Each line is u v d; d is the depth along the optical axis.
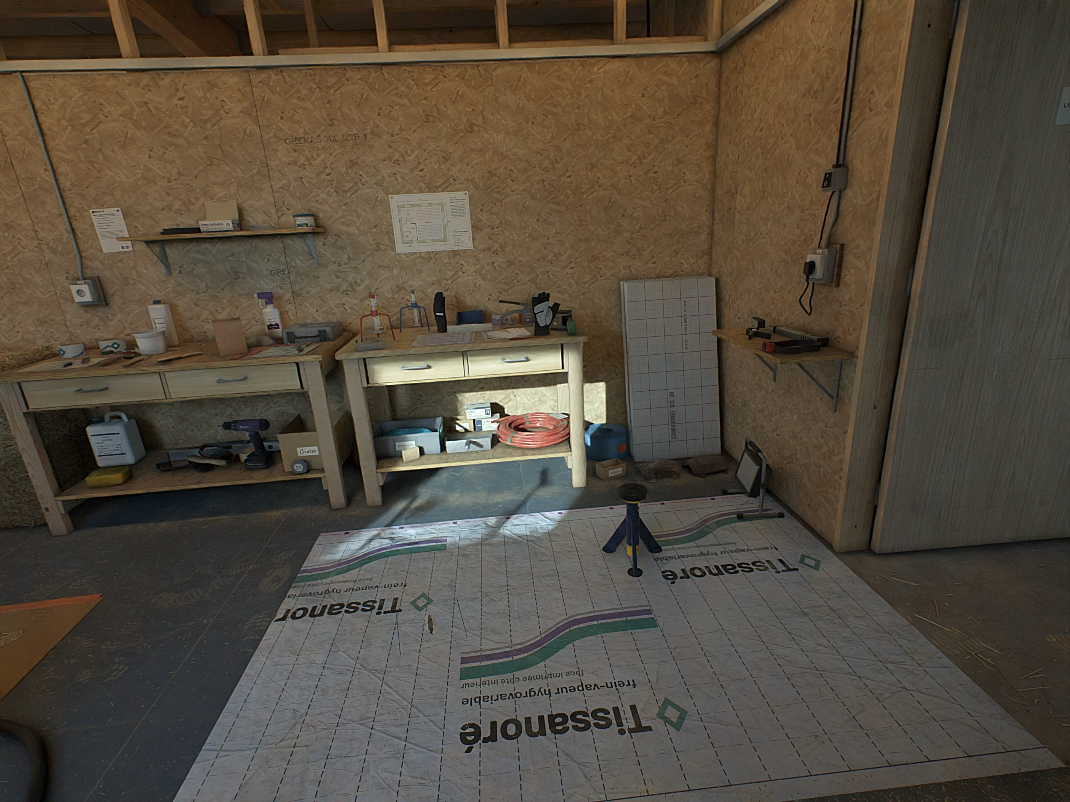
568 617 1.897
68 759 1.488
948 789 1.282
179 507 2.888
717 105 2.925
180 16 3.262
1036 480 2.092
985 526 2.140
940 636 1.733
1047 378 1.962
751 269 2.701
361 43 4.113
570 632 1.827
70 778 1.434
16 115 2.652
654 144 2.955
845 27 1.905
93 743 1.530
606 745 1.427
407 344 2.630
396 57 2.695
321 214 2.906
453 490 2.896
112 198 2.794
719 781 1.323
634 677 1.635
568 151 2.925
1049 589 1.918
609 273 3.144
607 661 1.701
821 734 1.427
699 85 2.888
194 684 1.711
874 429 2.028
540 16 4.029
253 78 2.692
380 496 2.771
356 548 2.404
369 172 2.866
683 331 3.043
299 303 3.034
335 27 4.013
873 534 2.153
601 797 1.301
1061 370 1.956
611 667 1.677
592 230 3.061
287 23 3.907
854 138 1.899
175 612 2.054
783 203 2.371
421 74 2.752
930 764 1.339
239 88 2.699
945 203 1.743
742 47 2.624
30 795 1.363
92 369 2.458
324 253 2.967
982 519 2.129
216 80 2.681
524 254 3.066
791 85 2.247
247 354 2.593
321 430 2.639
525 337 2.601
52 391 2.468
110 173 2.760
